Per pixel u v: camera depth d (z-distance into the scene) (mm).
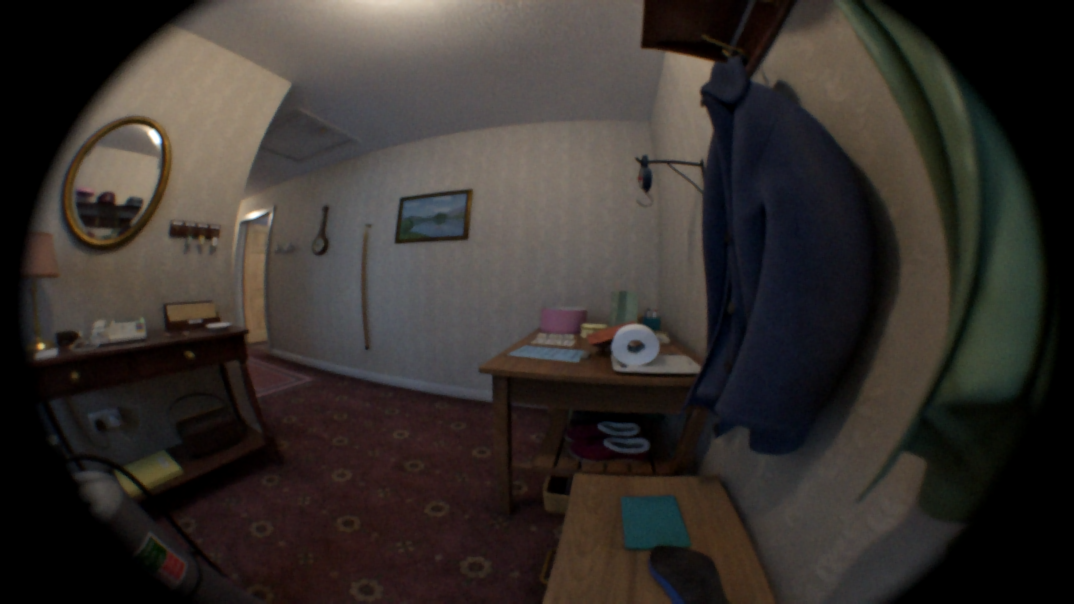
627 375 623
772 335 266
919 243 131
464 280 1807
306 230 2086
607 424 881
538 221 1679
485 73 1016
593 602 176
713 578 167
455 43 739
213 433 566
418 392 1922
